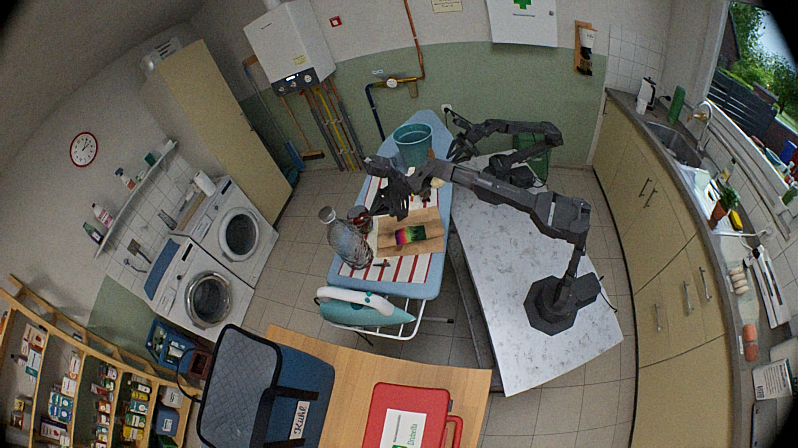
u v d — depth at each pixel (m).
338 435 0.511
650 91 0.787
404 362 0.612
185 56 1.046
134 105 1.042
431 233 0.785
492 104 1.696
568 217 0.398
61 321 0.463
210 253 1.558
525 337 0.656
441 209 0.869
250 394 0.546
